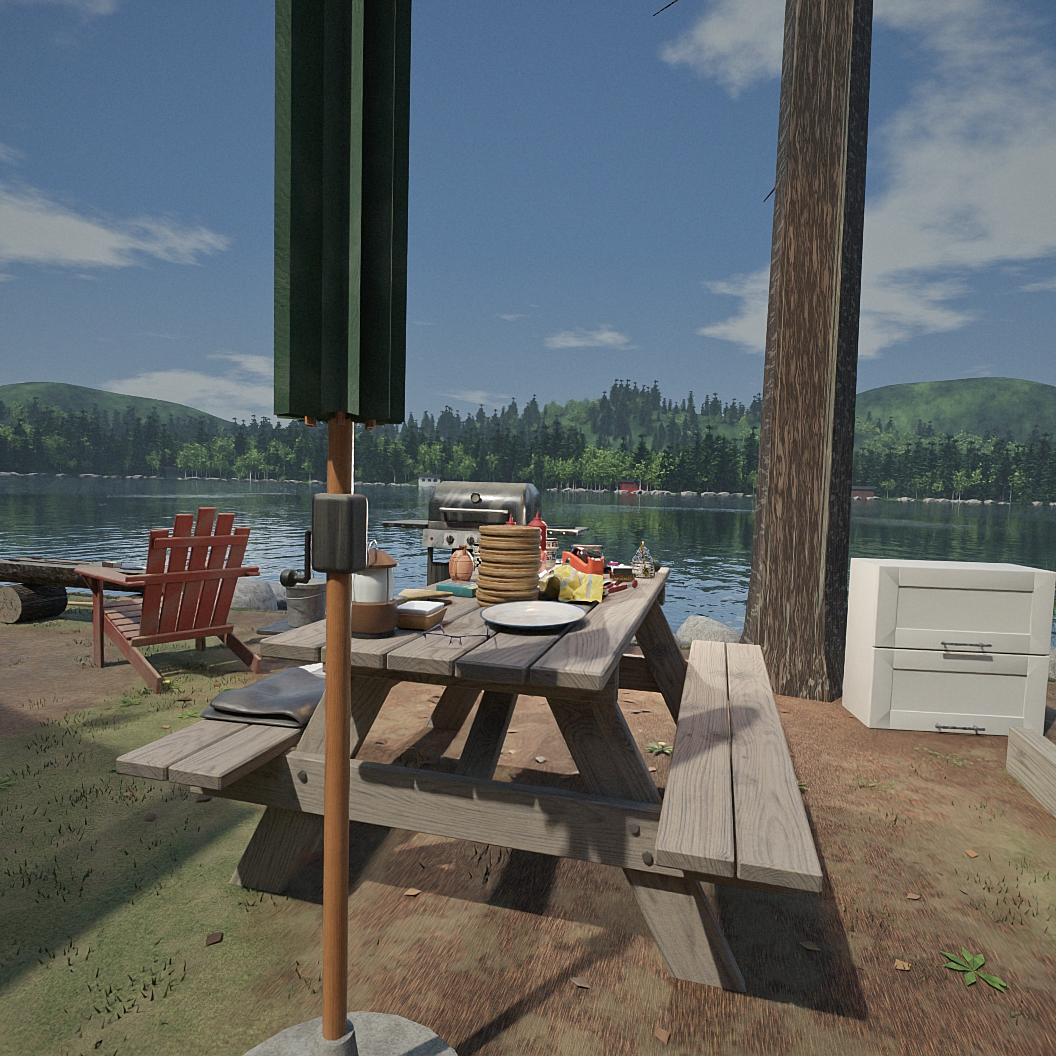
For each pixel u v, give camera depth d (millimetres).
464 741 2887
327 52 913
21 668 3771
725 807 1418
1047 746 2526
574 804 1522
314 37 953
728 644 2934
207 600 3790
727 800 1450
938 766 2765
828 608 3673
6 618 4876
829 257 3550
